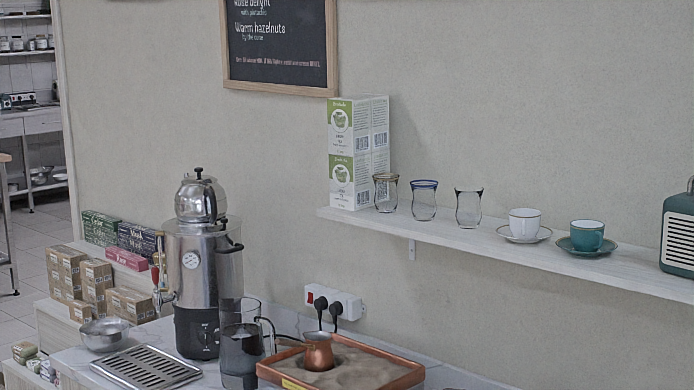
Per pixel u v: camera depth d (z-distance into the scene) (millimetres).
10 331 4863
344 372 1922
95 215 3005
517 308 1862
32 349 2917
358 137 1905
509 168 1810
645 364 1670
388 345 2140
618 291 1683
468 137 1871
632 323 1674
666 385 1647
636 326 1669
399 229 1791
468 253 1930
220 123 2489
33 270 5950
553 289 1788
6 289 5571
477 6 1792
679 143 1542
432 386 2057
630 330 1680
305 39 2161
